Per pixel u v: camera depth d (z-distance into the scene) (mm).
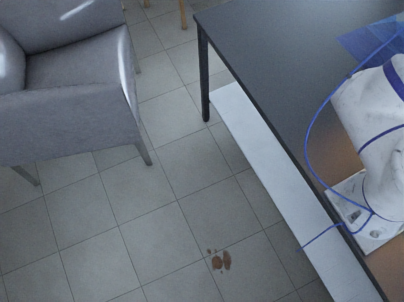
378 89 733
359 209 850
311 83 1123
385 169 710
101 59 1561
